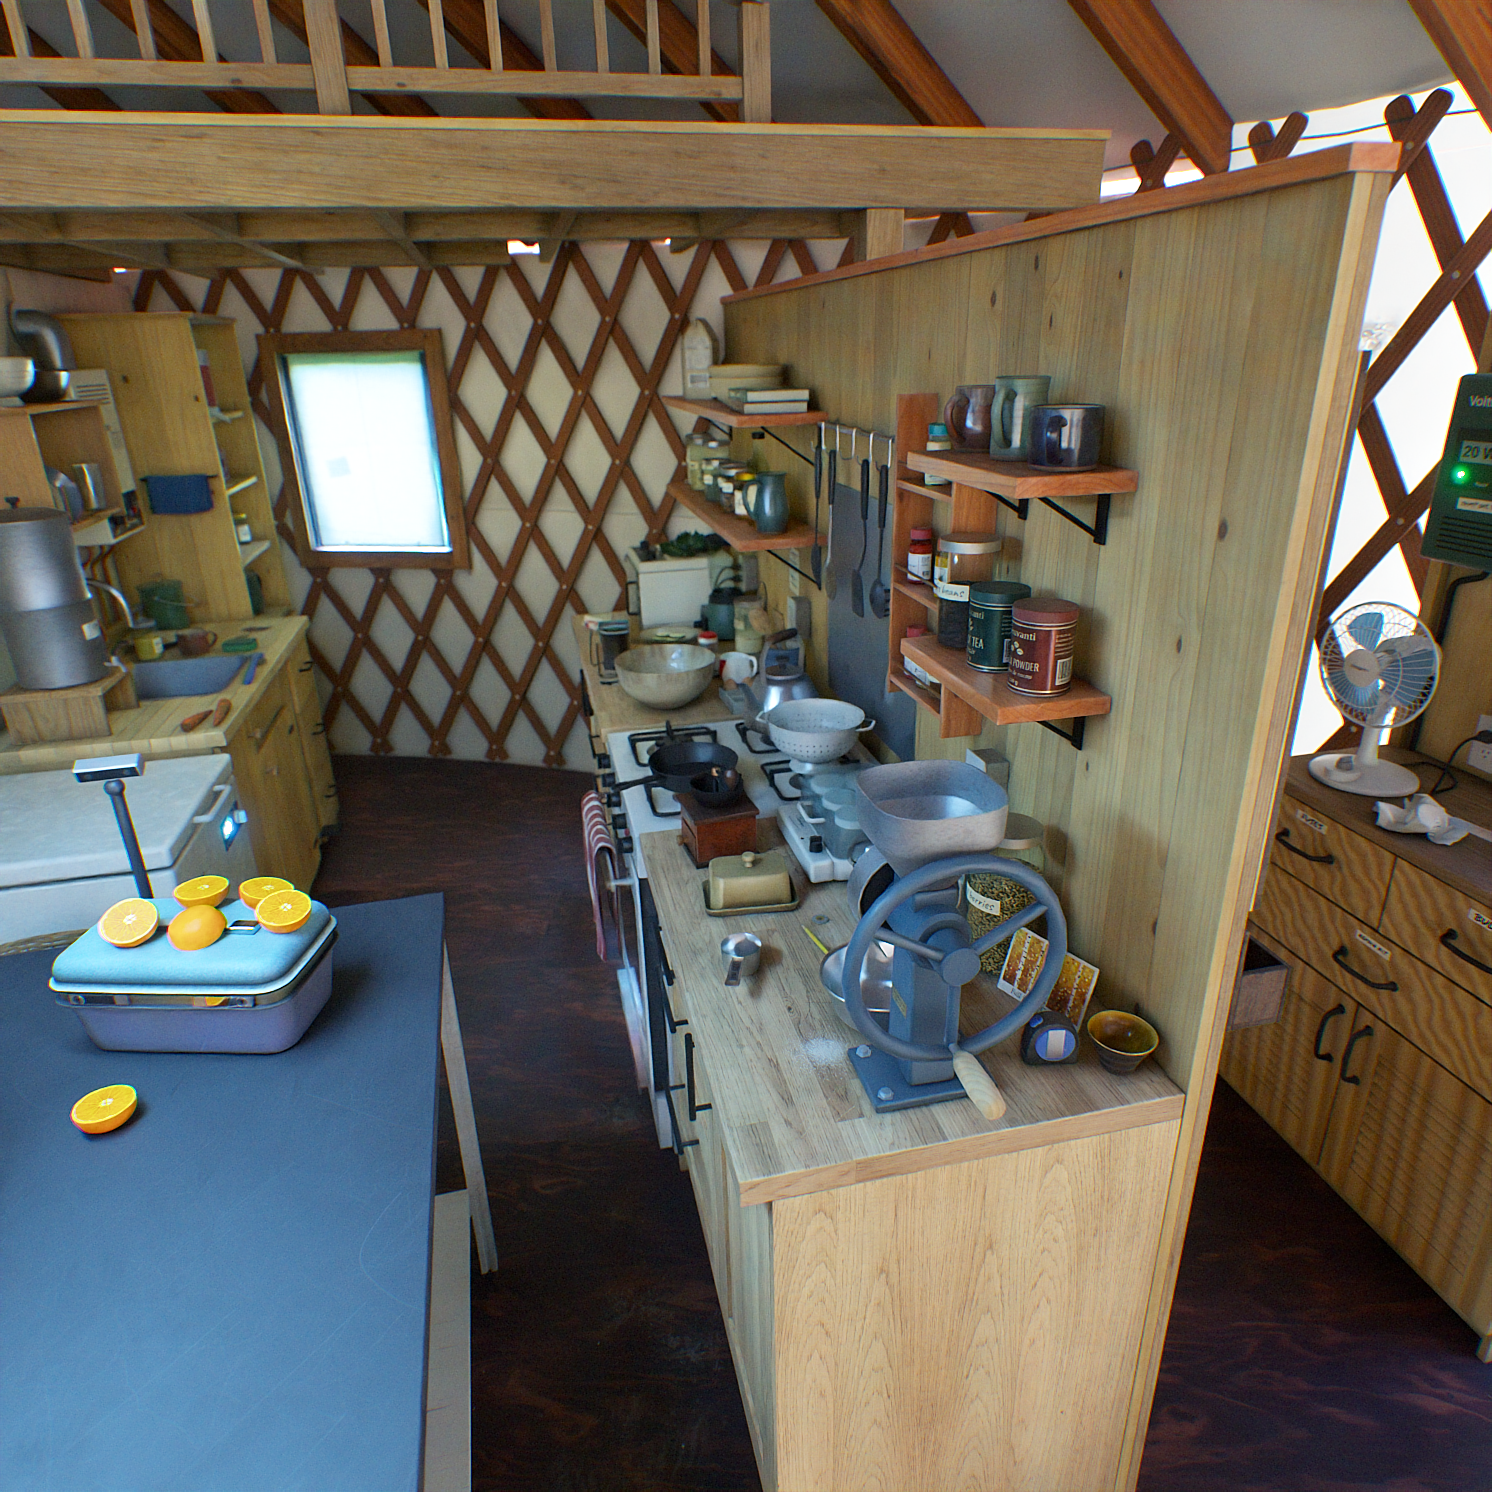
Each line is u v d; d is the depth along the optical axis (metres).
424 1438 0.912
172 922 1.351
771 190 2.186
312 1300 1.024
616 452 3.929
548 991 3.036
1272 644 1.062
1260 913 2.312
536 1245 2.176
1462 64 1.845
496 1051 2.782
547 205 2.101
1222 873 1.177
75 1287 1.046
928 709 1.813
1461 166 2.107
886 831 1.142
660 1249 2.158
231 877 2.542
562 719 4.508
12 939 2.134
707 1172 1.828
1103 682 1.380
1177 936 1.276
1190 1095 1.295
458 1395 1.633
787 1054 1.384
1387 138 2.201
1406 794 2.093
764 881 1.716
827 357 2.395
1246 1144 2.395
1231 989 1.240
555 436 4.049
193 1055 1.390
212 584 3.701
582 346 3.865
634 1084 2.643
